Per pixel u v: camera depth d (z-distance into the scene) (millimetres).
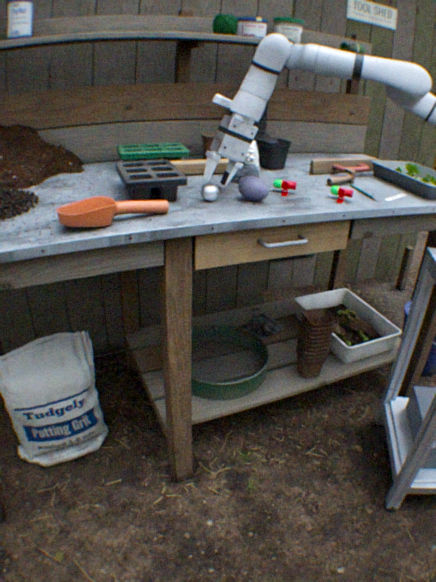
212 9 1319
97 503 1180
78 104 1195
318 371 1479
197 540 1114
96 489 1226
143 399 1611
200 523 1166
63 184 1077
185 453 1235
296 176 1287
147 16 1148
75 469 1282
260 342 1549
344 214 1028
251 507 1232
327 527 1177
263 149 1318
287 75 1827
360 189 1196
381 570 1036
